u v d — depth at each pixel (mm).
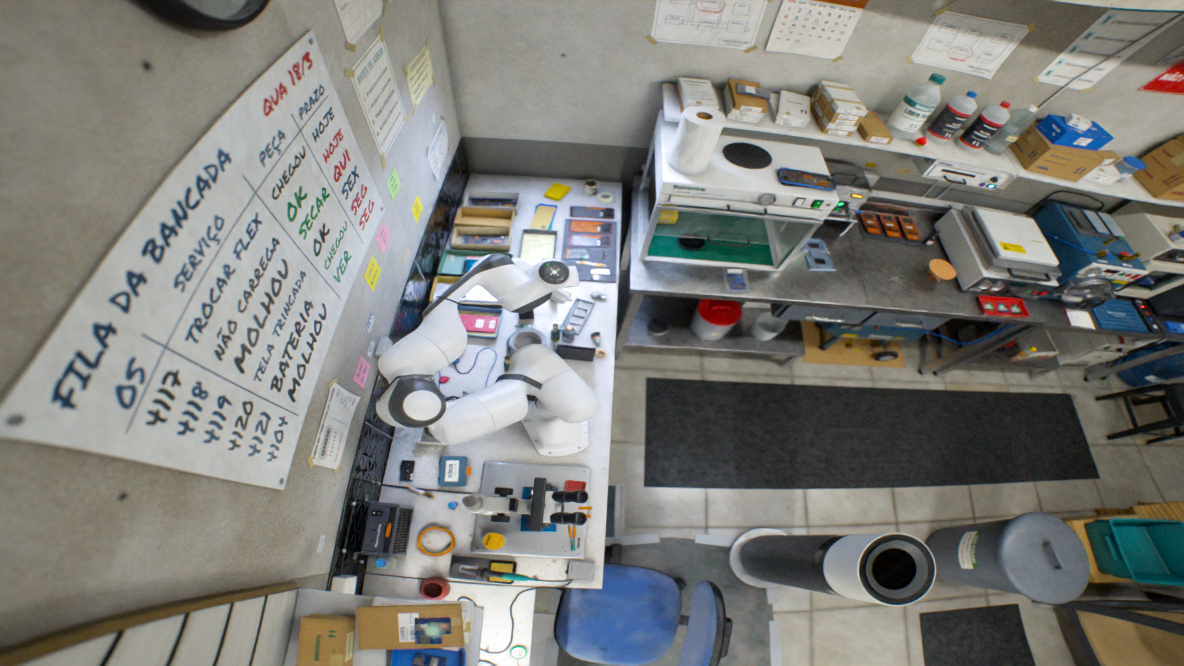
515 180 1990
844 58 1369
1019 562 1546
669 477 2202
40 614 380
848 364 2595
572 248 1802
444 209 1705
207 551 599
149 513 498
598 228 1867
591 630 1464
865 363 2607
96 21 371
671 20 1295
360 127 970
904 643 1836
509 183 1978
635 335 2355
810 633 1855
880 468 2285
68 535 397
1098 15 1126
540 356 1157
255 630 669
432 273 1661
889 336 2372
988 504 2210
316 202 842
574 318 1642
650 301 2466
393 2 963
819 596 1945
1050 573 1521
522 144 1835
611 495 2140
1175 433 2327
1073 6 1108
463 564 1213
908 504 2195
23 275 347
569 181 2009
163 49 438
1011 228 1793
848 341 2505
